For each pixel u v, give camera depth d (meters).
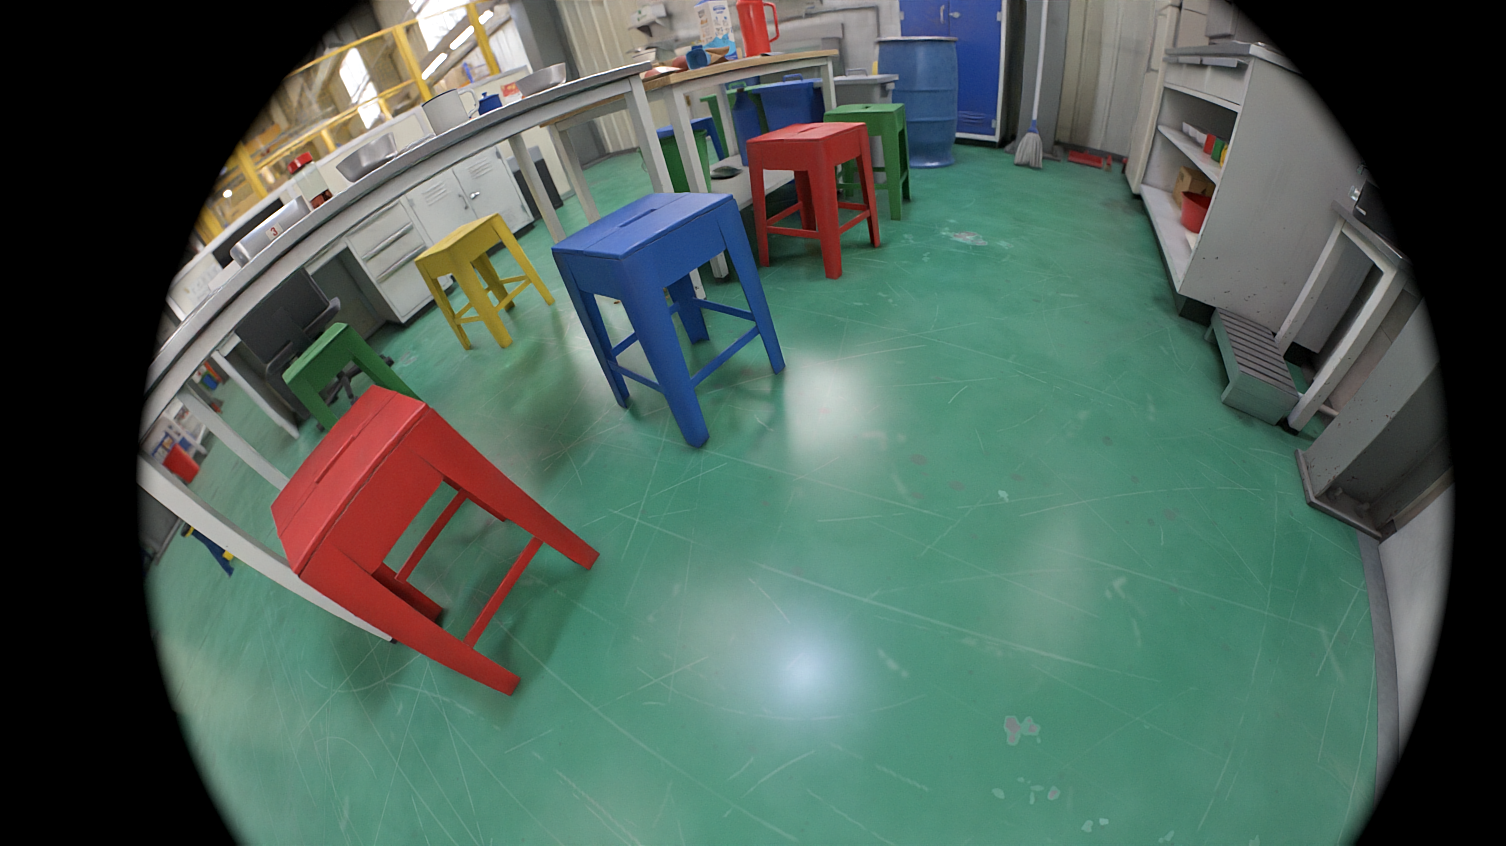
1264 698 0.453
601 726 0.618
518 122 0.609
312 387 0.863
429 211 1.910
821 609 0.694
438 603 0.797
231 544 0.390
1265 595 0.548
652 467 0.936
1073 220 1.509
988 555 0.705
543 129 2.617
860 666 0.631
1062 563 0.673
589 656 0.693
